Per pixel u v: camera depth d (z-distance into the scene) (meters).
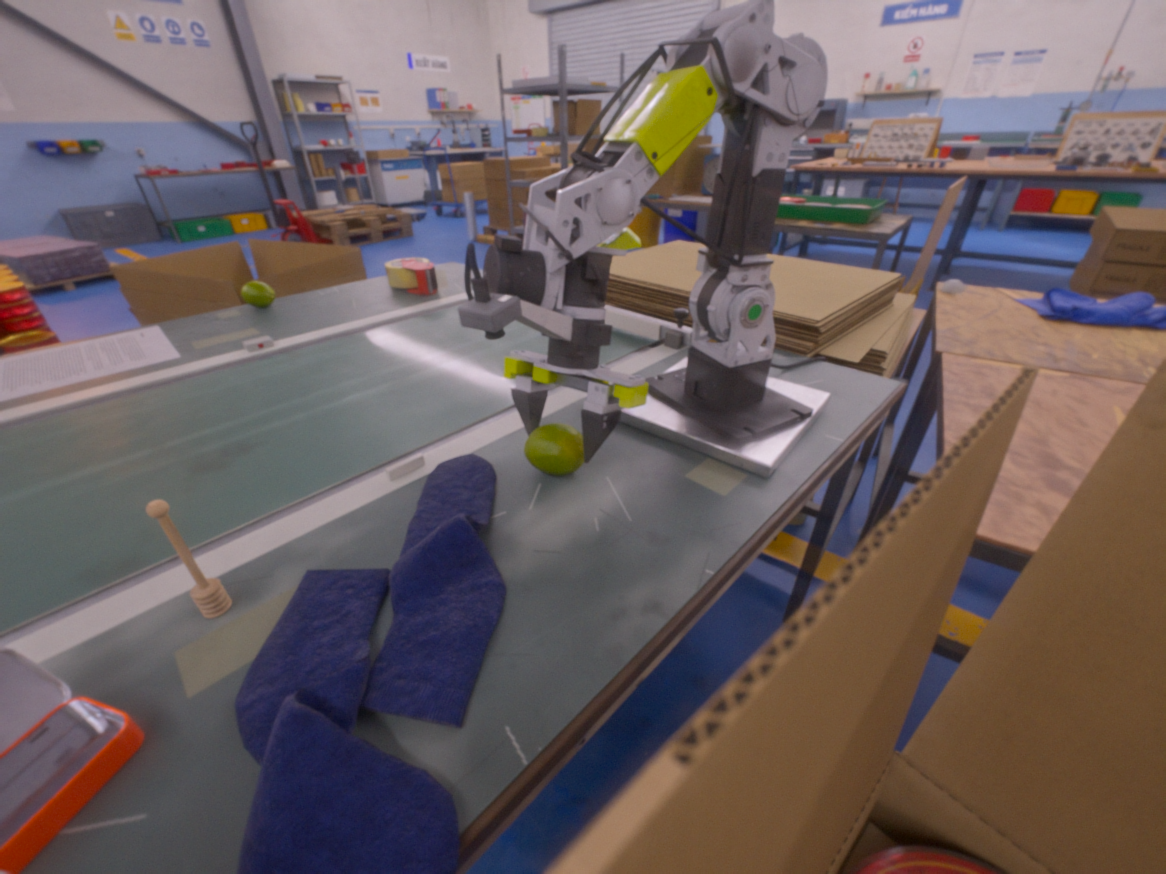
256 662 0.341
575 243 0.419
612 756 0.979
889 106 6.095
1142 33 4.707
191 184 6.663
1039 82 5.244
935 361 1.068
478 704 0.320
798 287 0.948
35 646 0.365
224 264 2.278
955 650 0.995
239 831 0.264
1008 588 1.305
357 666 0.322
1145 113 3.031
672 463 0.544
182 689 0.333
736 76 0.397
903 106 6.012
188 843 0.260
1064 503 0.628
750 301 0.517
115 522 0.490
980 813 0.281
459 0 8.636
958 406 0.847
